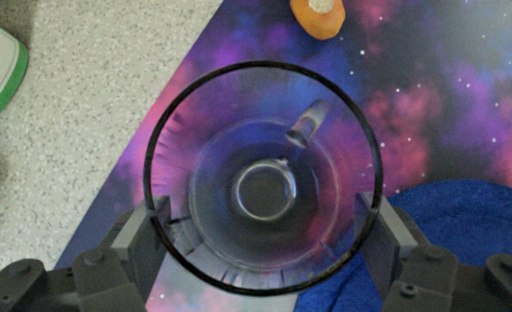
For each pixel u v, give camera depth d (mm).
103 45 291
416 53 274
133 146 273
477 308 83
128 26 292
